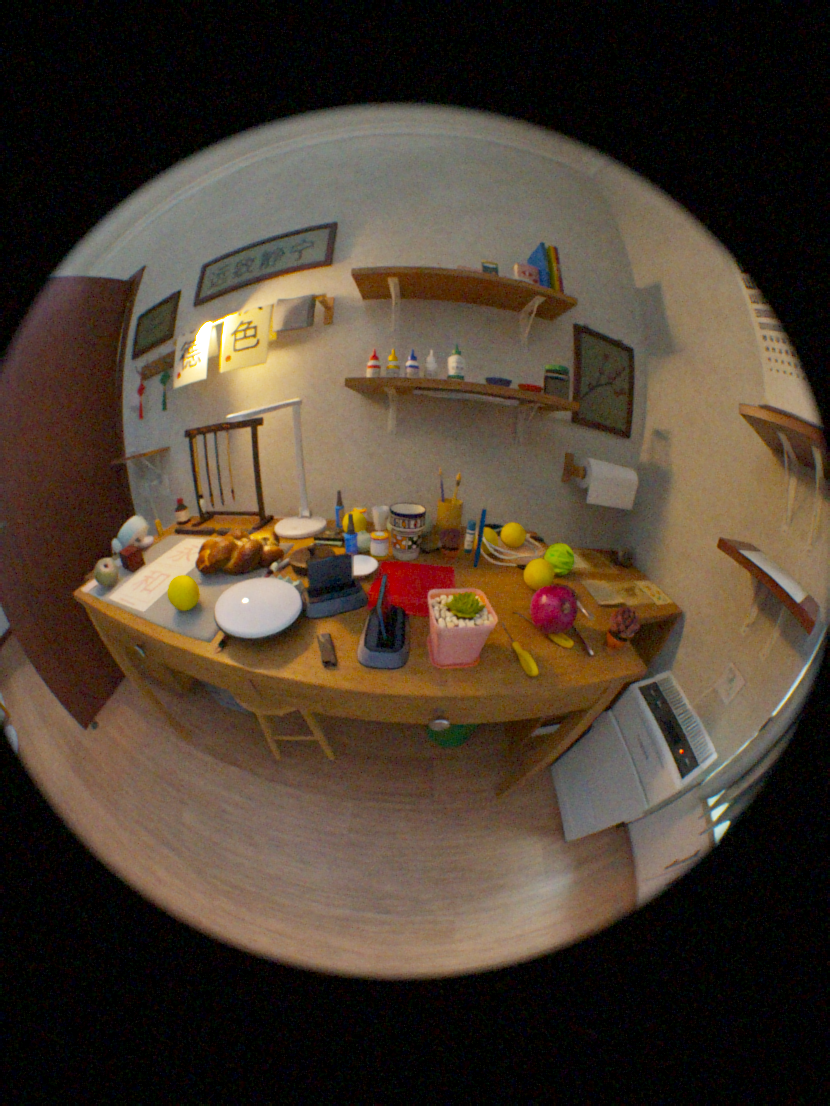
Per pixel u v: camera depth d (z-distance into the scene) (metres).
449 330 0.619
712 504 0.385
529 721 0.708
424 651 0.373
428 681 0.323
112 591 0.392
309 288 0.565
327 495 0.848
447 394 0.577
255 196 0.300
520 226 0.398
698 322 0.226
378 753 0.804
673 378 0.442
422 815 0.575
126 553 0.465
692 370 0.347
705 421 0.361
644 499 0.696
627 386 0.603
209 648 0.331
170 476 0.840
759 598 0.196
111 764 0.359
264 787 0.601
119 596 0.383
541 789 0.605
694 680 0.364
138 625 0.332
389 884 0.324
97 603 0.343
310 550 0.557
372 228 0.456
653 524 0.652
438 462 0.787
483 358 0.647
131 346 0.575
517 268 0.430
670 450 0.539
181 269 0.444
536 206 0.323
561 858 0.310
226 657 0.323
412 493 0.831
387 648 0.344
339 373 0.690
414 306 0.592
